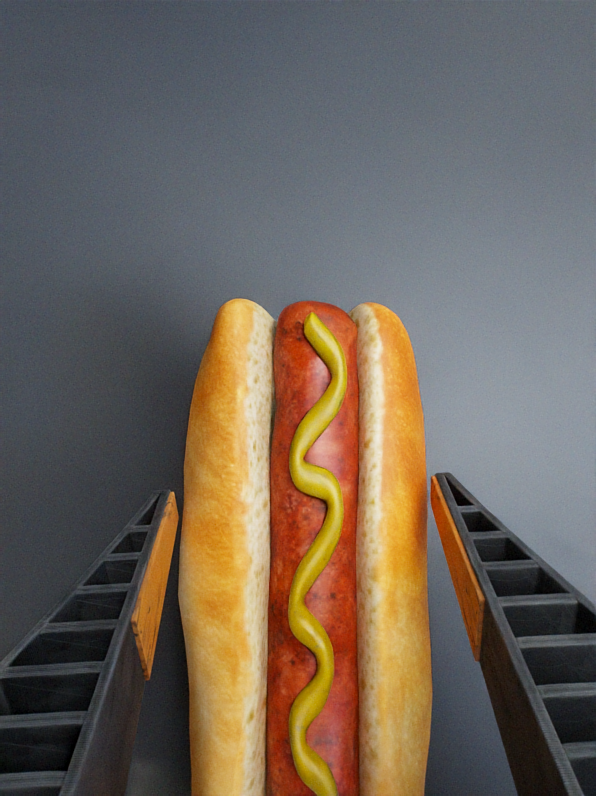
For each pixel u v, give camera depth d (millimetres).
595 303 219
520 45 238
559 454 210
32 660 128
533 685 110
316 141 232
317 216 227
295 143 232
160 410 215
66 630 129
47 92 238
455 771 193
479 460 210
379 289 221
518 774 116
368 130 233
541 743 102
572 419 212
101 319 222
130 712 128
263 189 229
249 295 222
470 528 159
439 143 231
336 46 239
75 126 236
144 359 219
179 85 238
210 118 235
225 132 234
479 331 218
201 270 224
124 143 234
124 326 221
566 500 207
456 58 237
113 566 149
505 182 228
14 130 236
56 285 224
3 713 122
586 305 219
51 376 218
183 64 239
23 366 219
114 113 236
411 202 227
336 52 239
